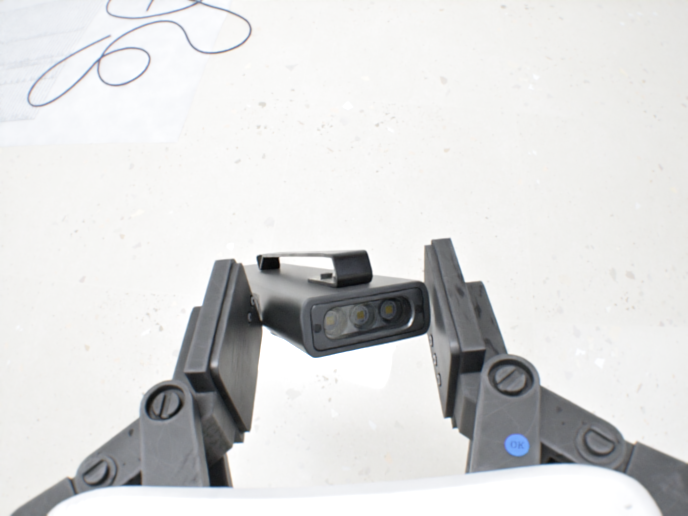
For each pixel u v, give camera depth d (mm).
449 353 97
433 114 533
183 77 584
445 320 101
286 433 389
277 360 417
